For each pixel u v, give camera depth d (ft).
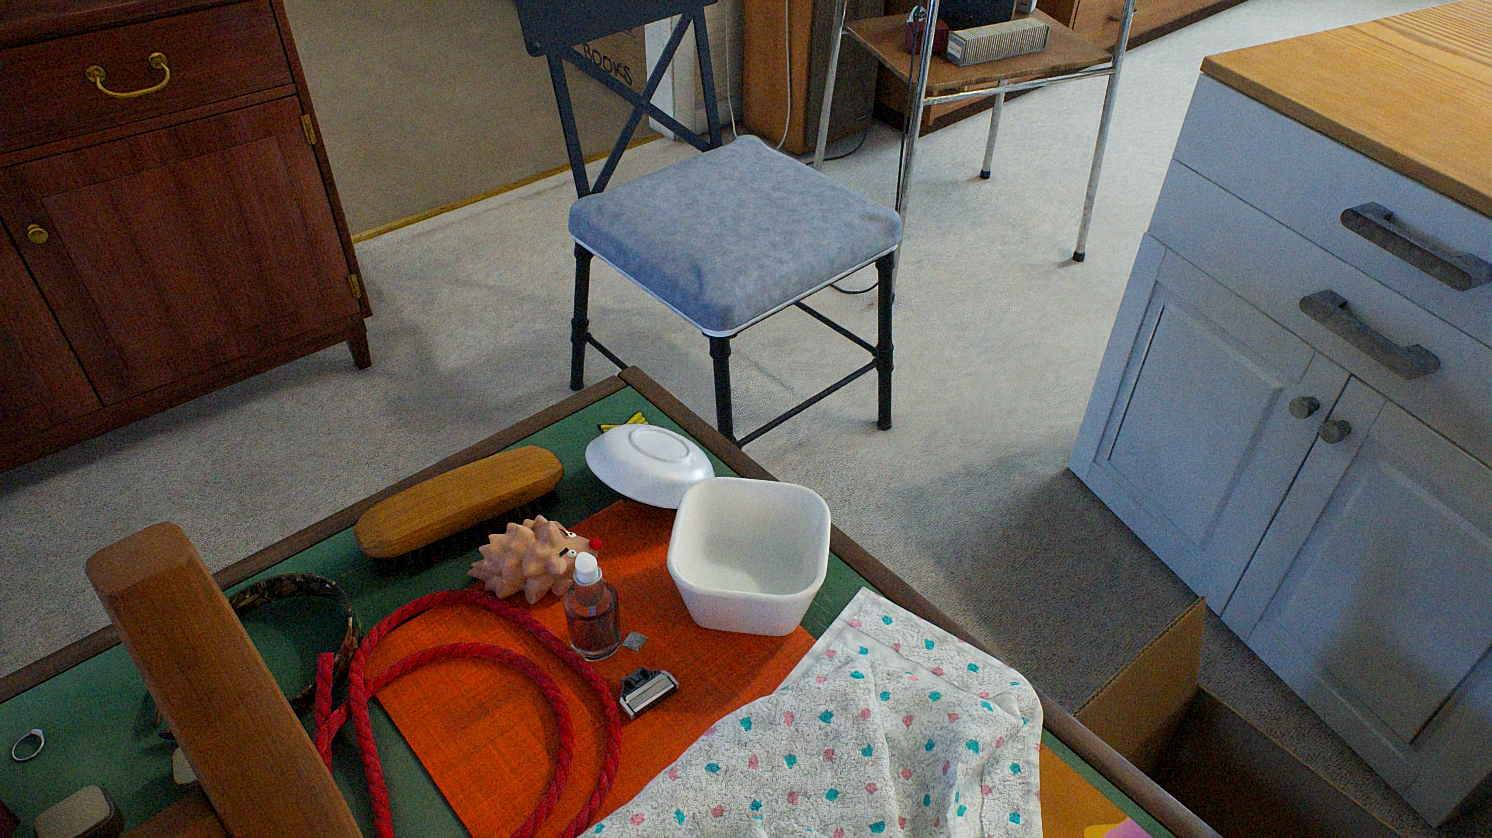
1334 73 4.442
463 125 9.617
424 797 2.237
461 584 2.676
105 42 4.904
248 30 5.268
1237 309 4.768
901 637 2.553
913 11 7.295
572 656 2.462
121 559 1.123
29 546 5.691
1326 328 4.377
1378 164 3.983
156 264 5.576
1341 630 4.737
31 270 5.219
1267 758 3.940
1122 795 2.267
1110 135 9.669
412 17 11.584
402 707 2.392
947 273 7.878
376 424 6.478
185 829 1.355
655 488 2.722
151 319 5.716
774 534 2.715
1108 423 5.843
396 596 2.644
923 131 9.570
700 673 2.472
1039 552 5.765
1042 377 6.940
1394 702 4.588
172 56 5.112
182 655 1.186
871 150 9.382
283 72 5.483
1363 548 4.506
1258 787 4.041
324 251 6.171
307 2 11.846
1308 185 4.272
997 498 6.076
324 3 11.836
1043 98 10.263
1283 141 4.322
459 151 9.231
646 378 3.316
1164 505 5.579
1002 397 6.776
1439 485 4.107
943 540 5.820
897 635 2.557
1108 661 5.225
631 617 2.594
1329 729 4.962
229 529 5.801
